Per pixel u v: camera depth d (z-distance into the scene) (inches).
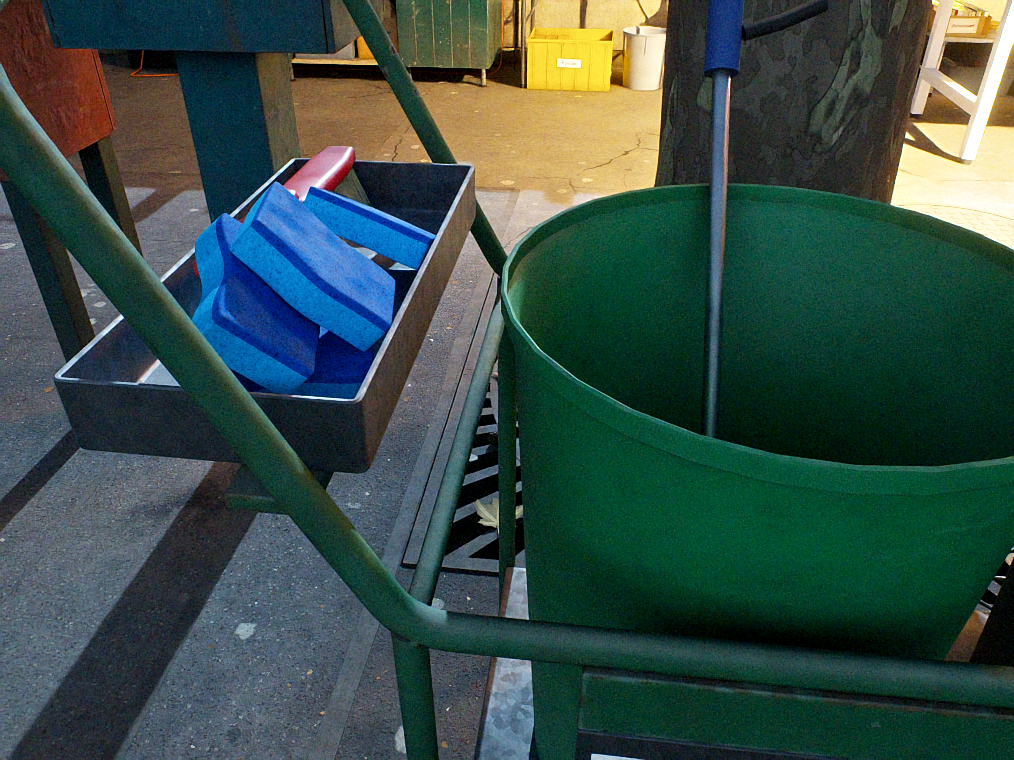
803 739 17.21
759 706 16.75
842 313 28.21
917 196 108.05
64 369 16.94
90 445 17.55
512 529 39.65
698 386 31.60
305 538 53.49
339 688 43.79
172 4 45.47
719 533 17.14
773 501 16.07
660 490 17.33
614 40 171.82
